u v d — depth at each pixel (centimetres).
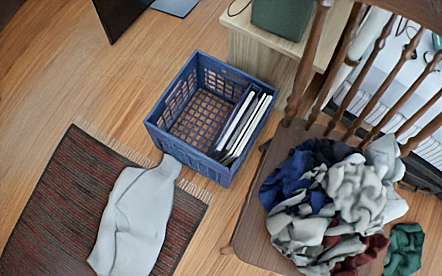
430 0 39.6
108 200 113.9
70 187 116.2
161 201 114.0
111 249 103.7
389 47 72.7
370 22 59.5
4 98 129.6
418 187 119.9
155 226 109.8
